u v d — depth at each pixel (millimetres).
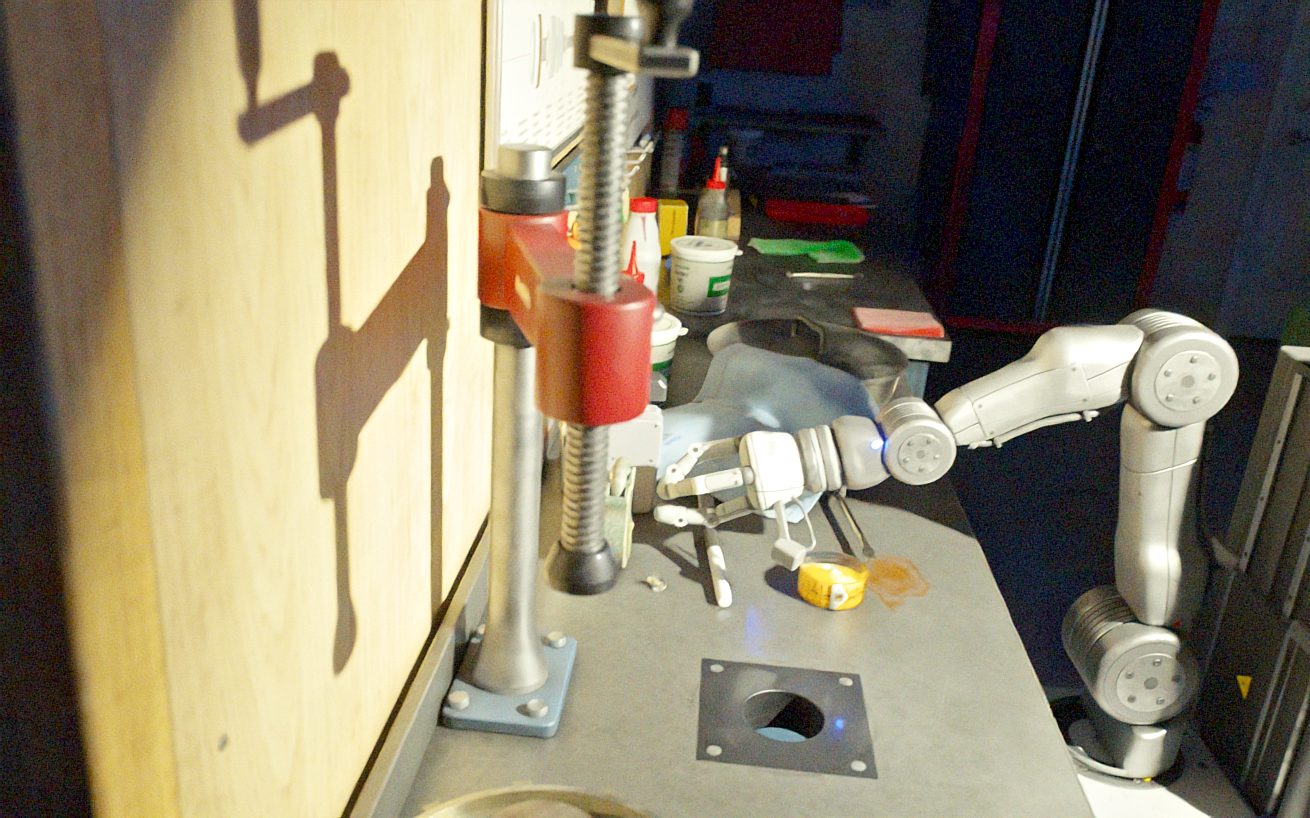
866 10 4814
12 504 334
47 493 332
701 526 1133
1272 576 1040
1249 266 5066
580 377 521
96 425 347
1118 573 1073
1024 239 4639
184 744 436
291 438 520
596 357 518
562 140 1203
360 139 579
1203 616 1157
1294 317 2518
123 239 357
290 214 494
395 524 717
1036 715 867
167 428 398
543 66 1046
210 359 428
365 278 609
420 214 709
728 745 807
